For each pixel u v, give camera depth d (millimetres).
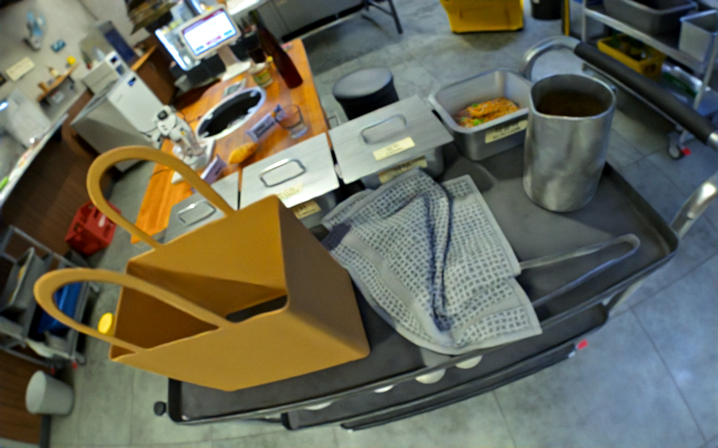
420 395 616
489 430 905
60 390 1436
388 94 1652
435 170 517
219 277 421
